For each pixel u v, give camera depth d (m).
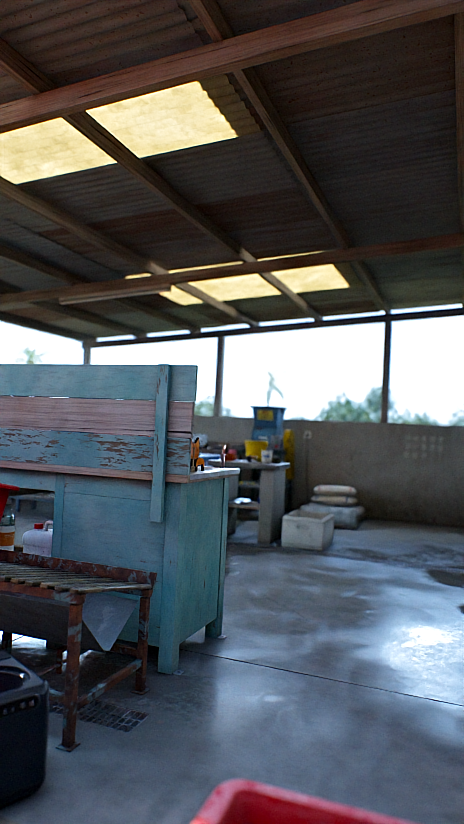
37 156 3.504
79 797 1.606
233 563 4.518
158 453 2.437
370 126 3.227
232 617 3.214
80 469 2.601
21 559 2.514
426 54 2.625
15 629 2.180
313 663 2.625
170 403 2.456
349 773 1.783
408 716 2.168
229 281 6.225
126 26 2.429
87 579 2.185
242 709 2.159
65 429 2.640
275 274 6.021
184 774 1.736
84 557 2.608
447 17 2.420
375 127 3.228
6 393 2.769
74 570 2.413
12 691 1.546
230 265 5.247
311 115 3.114
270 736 1.977
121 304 6.714
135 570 2.319
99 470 2.566
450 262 5.660
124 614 2.221
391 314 7.383
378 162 3.648
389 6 2.121
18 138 3.310
